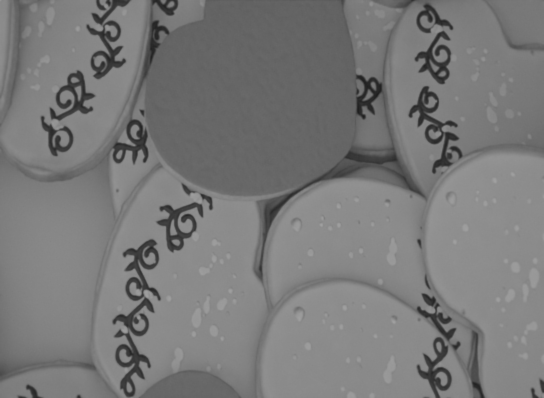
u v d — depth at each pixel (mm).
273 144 526
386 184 525
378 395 505
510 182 498
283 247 518
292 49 538
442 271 511
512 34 575
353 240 520
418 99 544
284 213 521
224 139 523
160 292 516
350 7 566
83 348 535
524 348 503
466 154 509
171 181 522
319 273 518
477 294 507
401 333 510
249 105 528
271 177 523
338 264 519
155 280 517
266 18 539
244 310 520
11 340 535
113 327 512
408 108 543
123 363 510
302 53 538
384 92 550
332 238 520
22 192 549
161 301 516
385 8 566
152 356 513
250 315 520
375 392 506
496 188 500
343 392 505
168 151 517
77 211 548
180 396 506
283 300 510
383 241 521
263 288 522
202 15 546
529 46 557
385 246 521
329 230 520
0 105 515
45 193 549
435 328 512
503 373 507
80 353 535
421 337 510
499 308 505
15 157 519
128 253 516
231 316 519
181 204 522
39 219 547
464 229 506
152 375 512
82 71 526
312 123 532
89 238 546
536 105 547
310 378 505
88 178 552
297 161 526
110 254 516
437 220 509
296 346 506
